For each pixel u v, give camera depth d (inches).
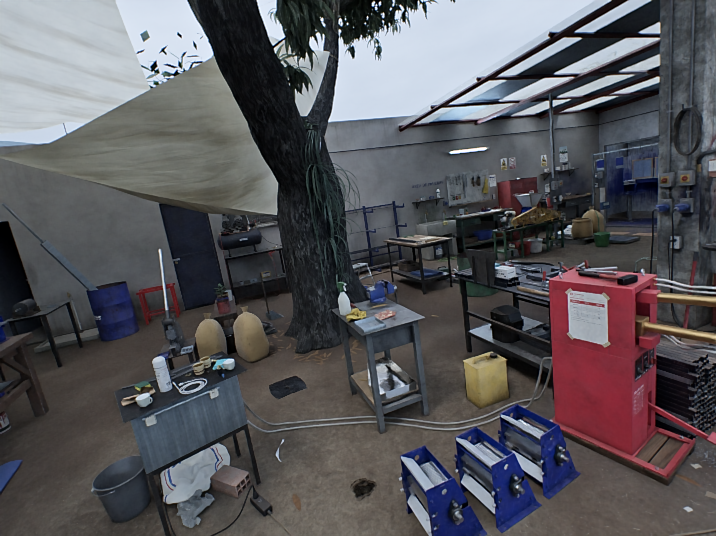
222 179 189.44
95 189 254.24
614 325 77.20
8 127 225.64
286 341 186.79
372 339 101.51
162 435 76.96
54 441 125.59
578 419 89.12
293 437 108.21
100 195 255.73
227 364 86.49
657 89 355.78
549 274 117.07
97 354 211.22
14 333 189.89
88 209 254.32
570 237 320.79
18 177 238.53
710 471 76.17
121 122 155.74
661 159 135.40
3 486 104.49
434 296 224.99
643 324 76.33
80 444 121.38
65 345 236.70
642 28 191.93
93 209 255.35
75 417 140.32
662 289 144.17
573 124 401.64
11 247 289.15
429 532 65.60
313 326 170.69
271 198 212.77
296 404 125.98
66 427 133.81
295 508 82.65
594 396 84.41
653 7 168.10
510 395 112.75
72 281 256.50
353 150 315.03
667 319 144.70
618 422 81.12
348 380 137.18
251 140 210.34
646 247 265.81
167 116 164.55
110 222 259.95
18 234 242.39
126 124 157.22
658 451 80.93
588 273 84.31
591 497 74.36
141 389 80.88
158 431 76.43
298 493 86.84
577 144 407.55
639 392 79.46
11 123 222.24
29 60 175.96
